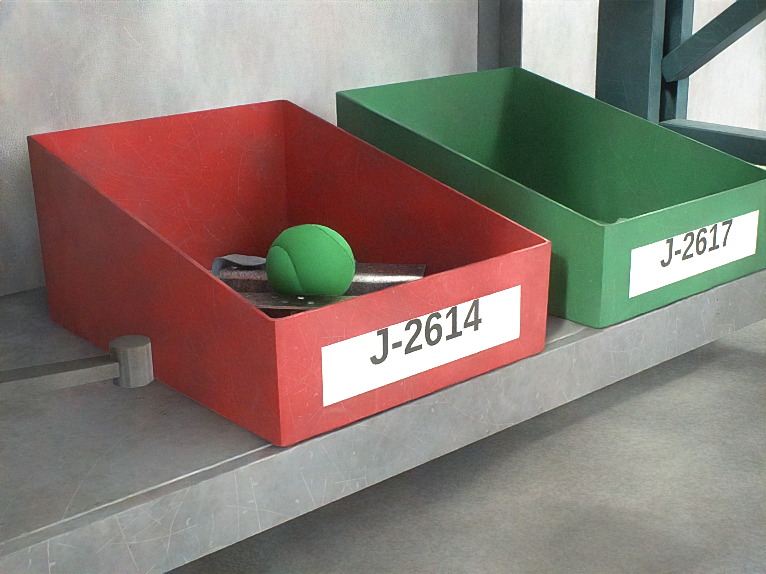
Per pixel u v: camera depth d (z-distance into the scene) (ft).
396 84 3.867
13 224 3.620
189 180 3.416
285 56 4.156
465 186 3.341
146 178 3.320
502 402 2.880
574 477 3.134
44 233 3.101
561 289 3.148
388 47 4.464
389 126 3.537
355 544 2.821
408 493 3.063
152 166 3.324
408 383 2.635
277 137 3.593
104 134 3.203
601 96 4.385
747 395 3.637
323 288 2.846
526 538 2.836
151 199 3.345
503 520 2.921
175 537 2.299
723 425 3.431
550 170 4.197
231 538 2.396
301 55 4.202
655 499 3.011
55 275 3.109
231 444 2.465
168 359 2.719
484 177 3.273
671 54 4.186
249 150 3.534
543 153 4.206
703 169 3.705
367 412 2.570
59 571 2.139
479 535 2.853
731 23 3.975
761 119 6.338
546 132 4.174
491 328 2.776
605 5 4.280
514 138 4.297
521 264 2.794
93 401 2.693
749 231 3.453
